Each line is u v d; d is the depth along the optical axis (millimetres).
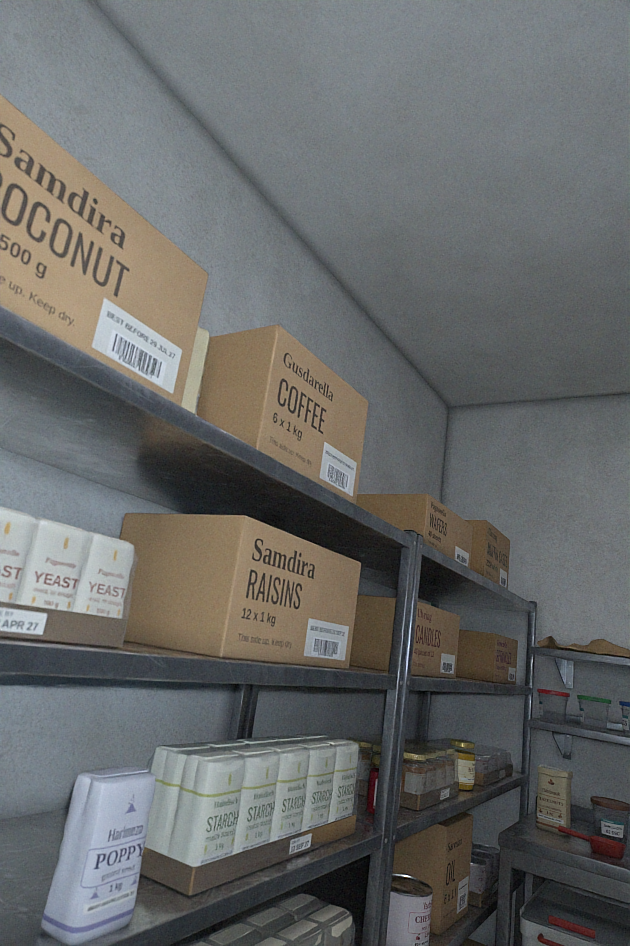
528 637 2775
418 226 2008
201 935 1595
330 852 1253
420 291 2360
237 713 1739
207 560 1091
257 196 1944
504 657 2471
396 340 2753
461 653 2425
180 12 1420
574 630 2743
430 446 3143
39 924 804
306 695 2111
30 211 736
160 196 1589
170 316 930
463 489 3206
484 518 3103
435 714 2938
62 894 788
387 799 1464
